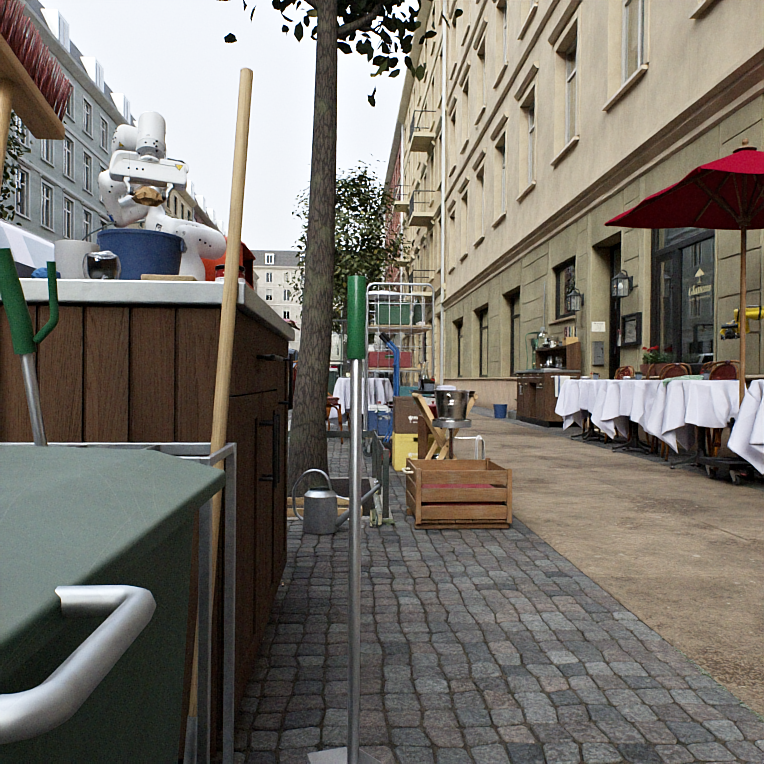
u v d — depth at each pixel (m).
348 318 0.971
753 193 5.117
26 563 0.366
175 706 0.708
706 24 7.053
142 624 0.315
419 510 3.221
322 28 4.197
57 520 0.449
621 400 6.634
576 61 11.535
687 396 5.327
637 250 8.565
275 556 1.912
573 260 11.236
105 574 0.400
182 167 1.871
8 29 1.177
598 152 10.013
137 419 1.177
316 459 4.144
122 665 0.521
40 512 0.455
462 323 23.536
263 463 1.613
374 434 4.829
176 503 0.583
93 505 0.506
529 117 14.466
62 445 1.123
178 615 0.698
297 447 4.140
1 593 0.323
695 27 7.273
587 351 10.324
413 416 5.291
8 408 1.165
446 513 3.234
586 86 10.548
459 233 22.282
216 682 1.186
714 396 5.195
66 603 0.339
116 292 1.161
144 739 0.596
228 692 1.137
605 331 10.220
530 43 13.572
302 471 4.122
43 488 0.514
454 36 24.309
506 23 16.659
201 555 0.933
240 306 1.204
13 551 0.377
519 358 15.196
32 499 0.477
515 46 15.047
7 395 1.165
